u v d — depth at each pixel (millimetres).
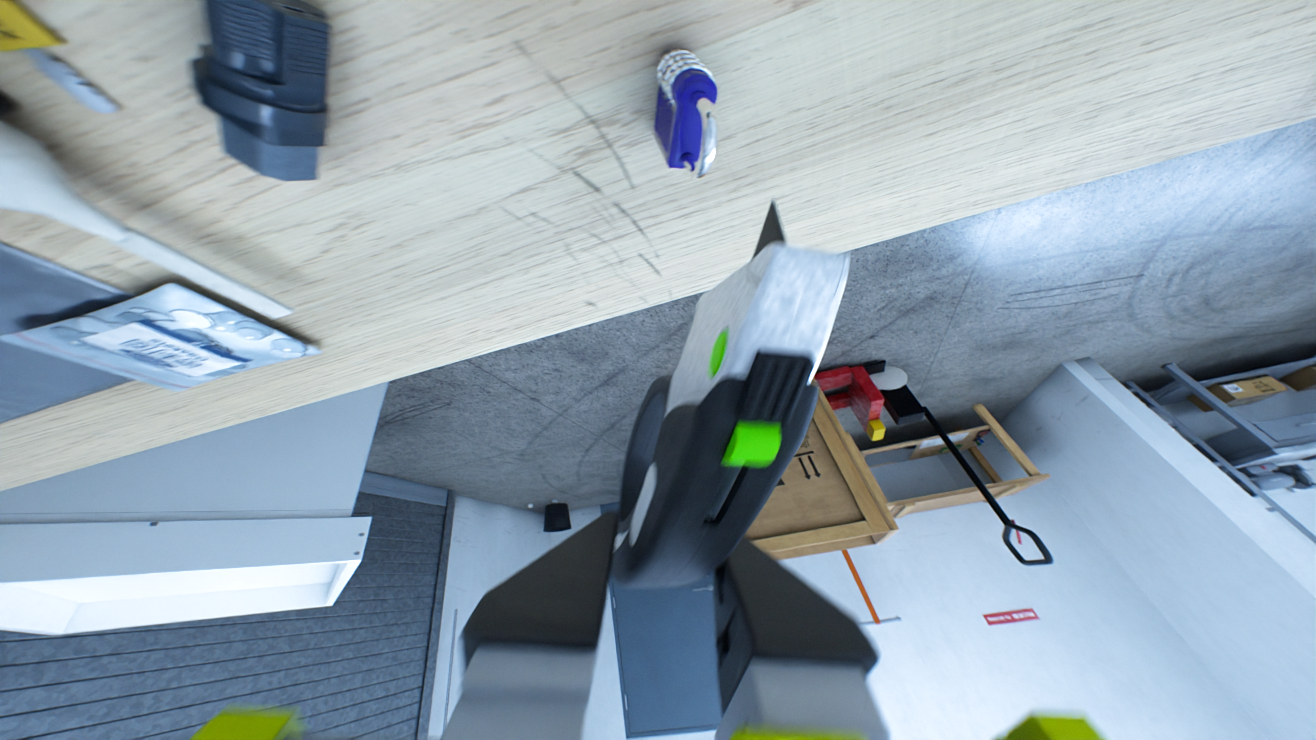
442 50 171
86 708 1330
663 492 94
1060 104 230
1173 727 2361
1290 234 1681
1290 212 1555
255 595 1247
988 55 202
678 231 272
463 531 3124
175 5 149
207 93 149
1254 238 1671
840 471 1713
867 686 86
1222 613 2191
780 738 70
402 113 189
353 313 297
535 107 195
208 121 182
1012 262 1589
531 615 89
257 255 244
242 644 1721
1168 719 2382
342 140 196
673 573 116
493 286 292
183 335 273
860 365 2101
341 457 833
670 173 234
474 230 250
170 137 185
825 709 80
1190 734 2330
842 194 264
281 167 176
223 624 1697
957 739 2567
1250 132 266
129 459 679
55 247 223
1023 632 2758
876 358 2148
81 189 199
